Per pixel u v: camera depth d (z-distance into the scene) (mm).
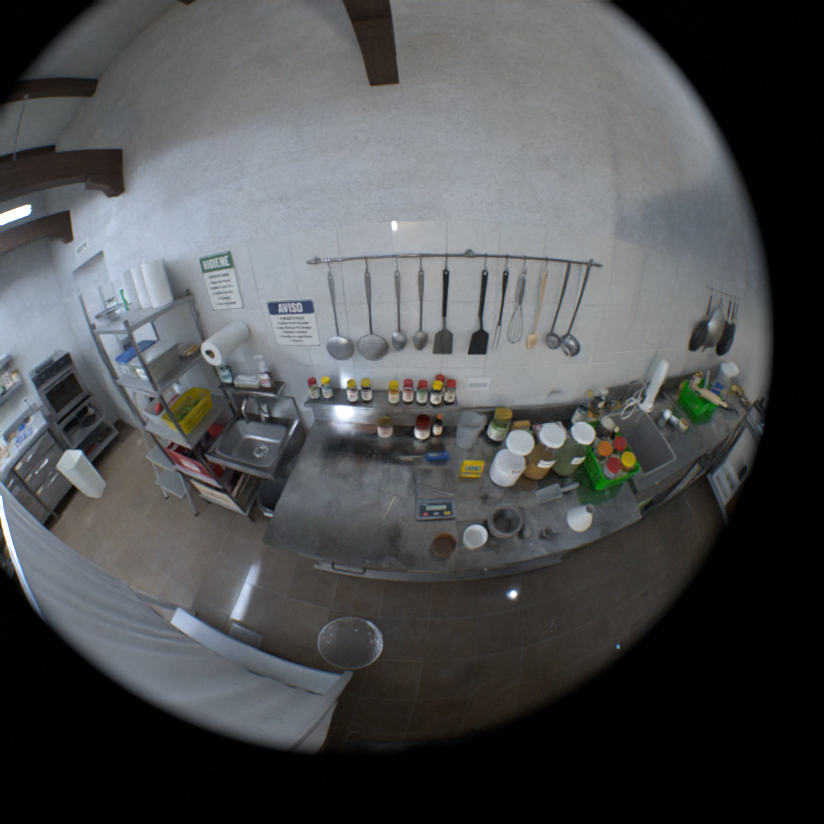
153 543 1094
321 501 837
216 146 764
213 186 852
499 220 724
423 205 764
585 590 484
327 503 827
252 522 1446
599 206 571
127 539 1031
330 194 806
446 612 764
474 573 854
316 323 1049
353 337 1049
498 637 494
